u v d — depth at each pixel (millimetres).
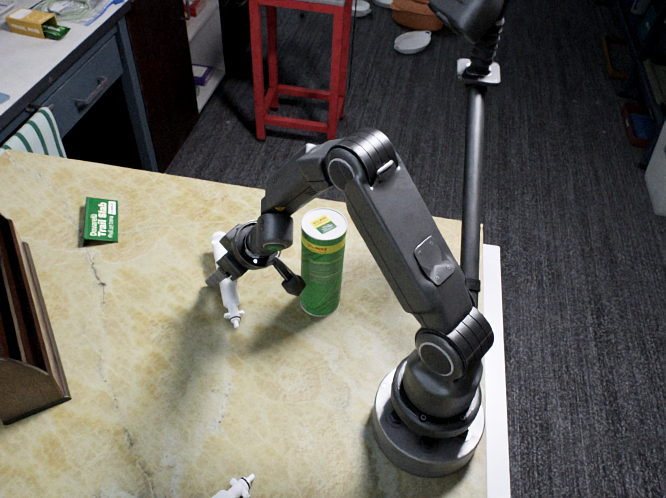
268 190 736
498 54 3442
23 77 1397
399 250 581
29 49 1489
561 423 1786
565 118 2995
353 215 598
